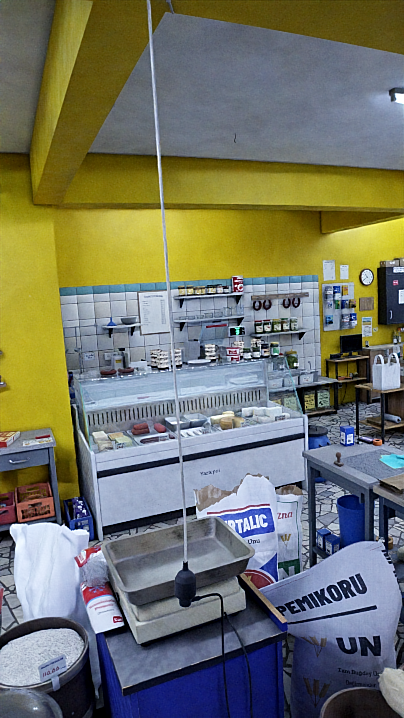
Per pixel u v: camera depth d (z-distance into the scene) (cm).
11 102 274.6
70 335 585.7
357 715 148.0
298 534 246.6
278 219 677.3
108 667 160.8
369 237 740.0
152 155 401.8
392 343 776.0
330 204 472.5
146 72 250.0
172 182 410.6
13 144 348.6
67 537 195.8
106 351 604.2
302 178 457.8
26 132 326.0
